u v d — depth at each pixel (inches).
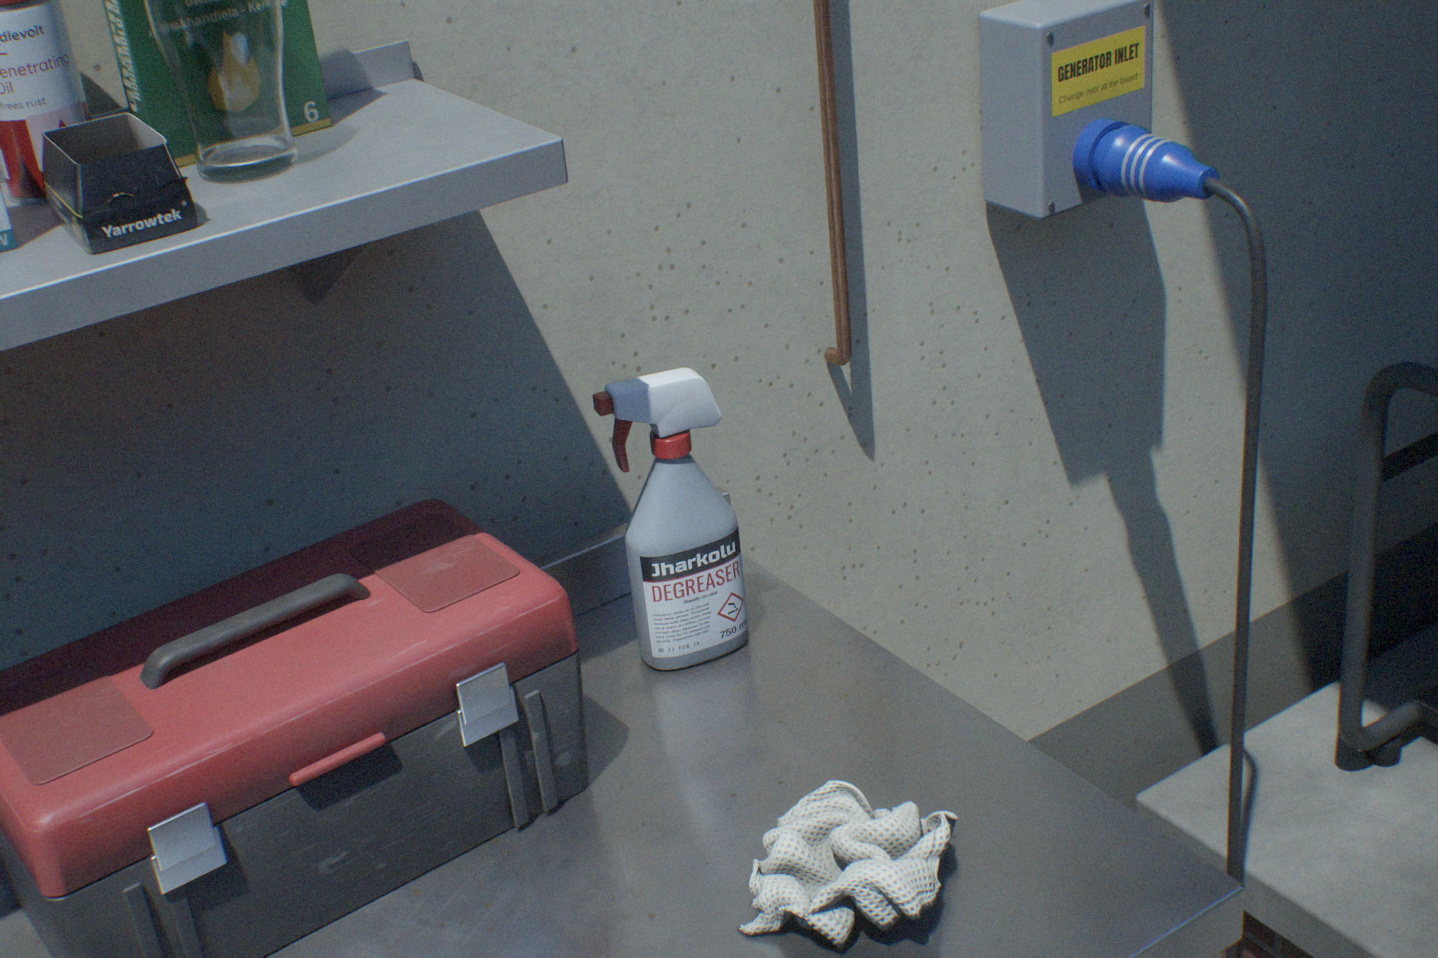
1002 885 47.54
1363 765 85.97
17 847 44.51
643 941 47.00
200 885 45.72
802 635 59.28
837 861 48.77
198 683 47.24
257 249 43.57
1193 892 46.58
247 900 46.81
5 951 49.17
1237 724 71.02
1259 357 63.64
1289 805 83.92
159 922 45.36
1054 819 49.72
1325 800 83.98
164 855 44.44
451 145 47.67
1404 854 80.18
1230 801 72.89
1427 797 83.45
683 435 55.32
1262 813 83.61
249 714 45.70
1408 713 85.81
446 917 48.61
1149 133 65.92
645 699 56.88
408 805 49.00
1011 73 65.51
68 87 45.99
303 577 51.74
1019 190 67.26
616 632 60.58
